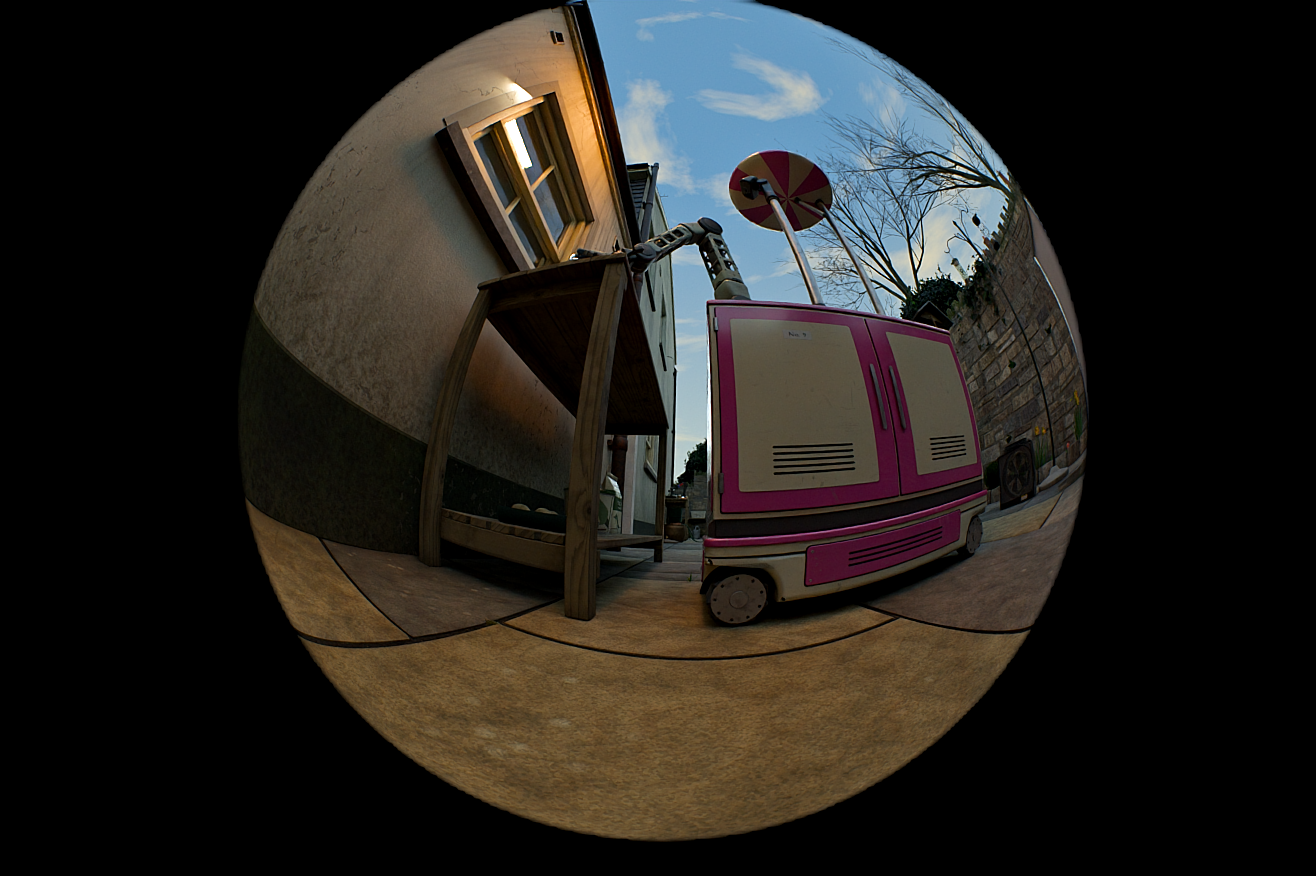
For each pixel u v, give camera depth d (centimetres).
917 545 37.2
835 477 46.0
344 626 6.6
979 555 29.5
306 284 13.7
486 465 91.0
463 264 69.6
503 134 69.6
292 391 15.8
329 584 10.4
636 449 353.9
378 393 44.1
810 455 48.0
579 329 95.9
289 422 15.0
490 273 85.2
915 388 49.0
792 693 15.7
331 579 11.9
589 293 72.4
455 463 74.1
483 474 88.3
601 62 77.3
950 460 41.9
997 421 135.1
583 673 21.9
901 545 38.2
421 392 60.2
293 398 16.2
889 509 42.8
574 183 148.6
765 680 19.9
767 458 48.9
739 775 5.3
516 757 5.1
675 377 914.5
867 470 45.4
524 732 8.6
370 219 26.1
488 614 32.5
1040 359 56.9
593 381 57.0
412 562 42.8
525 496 115.7
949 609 17.3
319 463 23.9
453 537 52.6
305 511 16.8
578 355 111.0
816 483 46.2
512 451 108.7
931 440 44.5
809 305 58.9
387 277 40.1
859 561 39.2
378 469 43.0
